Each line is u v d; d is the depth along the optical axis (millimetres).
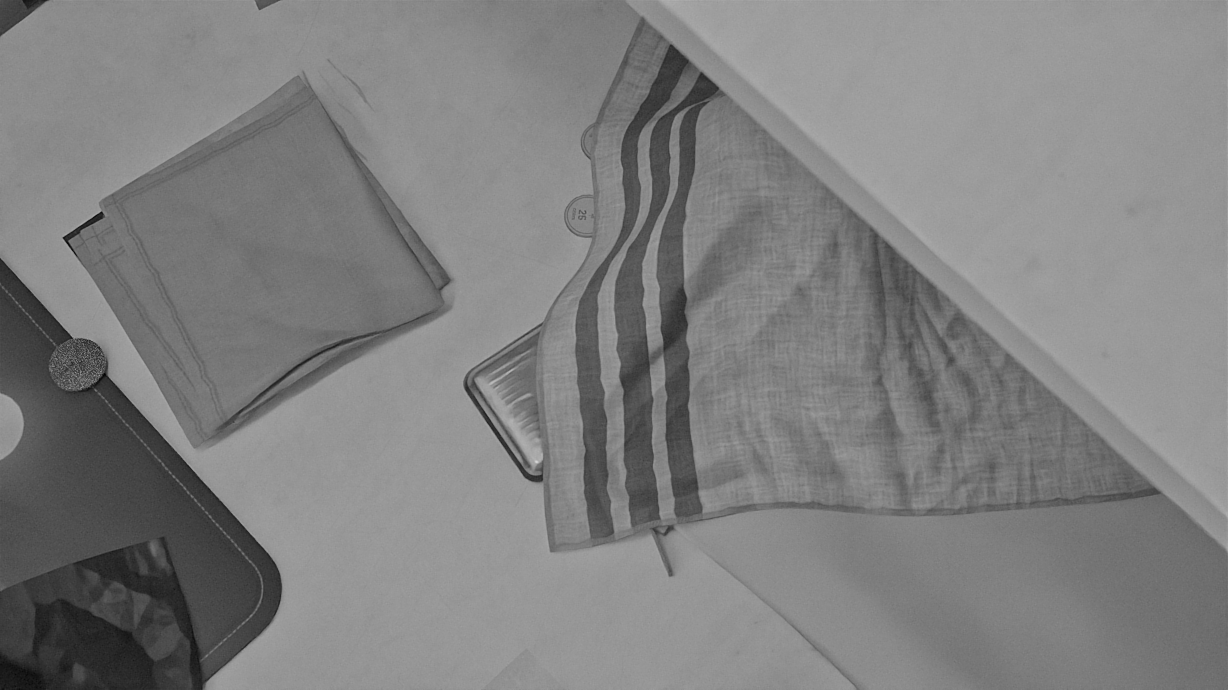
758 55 543
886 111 537
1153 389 506
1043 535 890
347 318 921
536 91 978
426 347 929
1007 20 546
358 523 899
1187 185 527
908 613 863
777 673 871
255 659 877
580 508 896
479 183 960
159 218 947
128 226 946
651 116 957
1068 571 884
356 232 938
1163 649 870
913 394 912
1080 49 542
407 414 918
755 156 867
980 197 527
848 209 876
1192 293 516
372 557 893
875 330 905
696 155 895
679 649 875
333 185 947
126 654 859
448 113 974
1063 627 874
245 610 882
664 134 924
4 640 873
